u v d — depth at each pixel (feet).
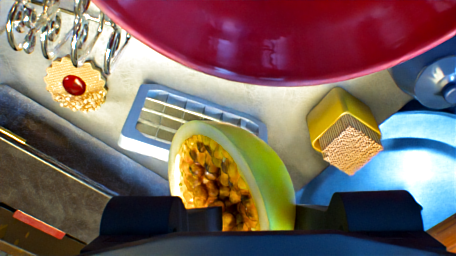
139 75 1.374
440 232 0.969
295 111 1.433
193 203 0.657
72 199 1.411
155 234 0.358
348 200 0.358
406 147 2.289
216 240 0.225
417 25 0.790
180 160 0.656
